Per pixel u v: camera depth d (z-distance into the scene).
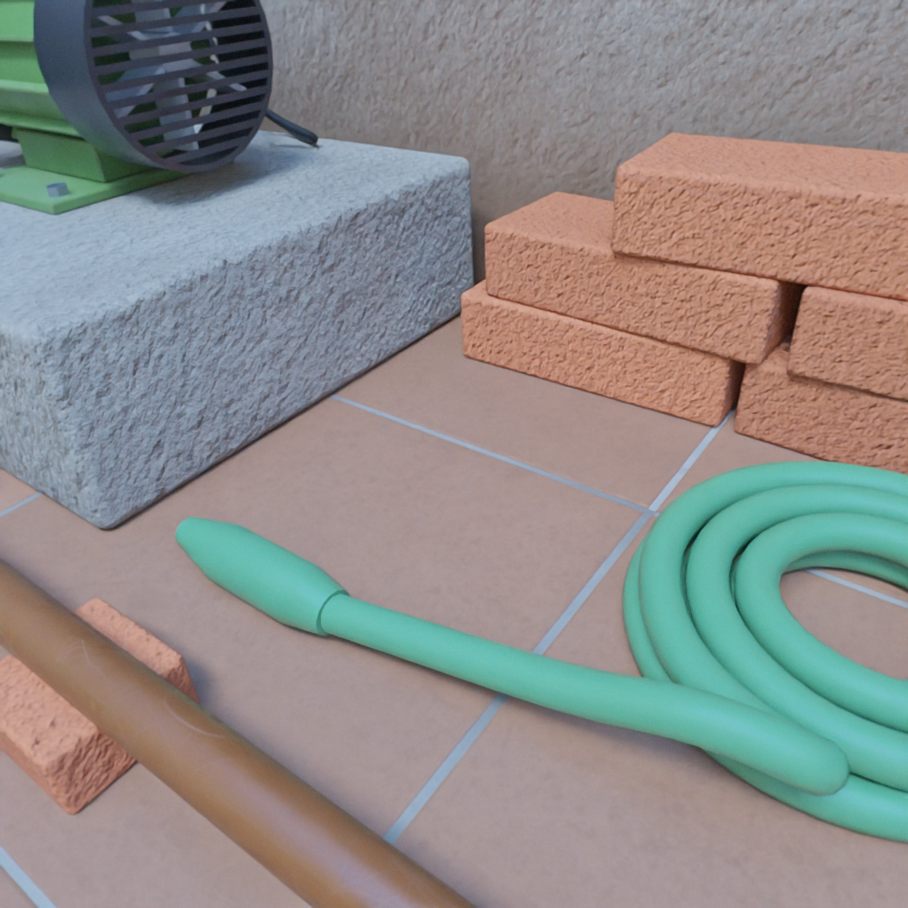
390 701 0.314
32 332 0.344
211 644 0.343
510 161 0.585
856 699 0.266
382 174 0.534
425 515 0.412
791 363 0.415
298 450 0.469
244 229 0.446
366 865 0.201
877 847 0.256
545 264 0.483
